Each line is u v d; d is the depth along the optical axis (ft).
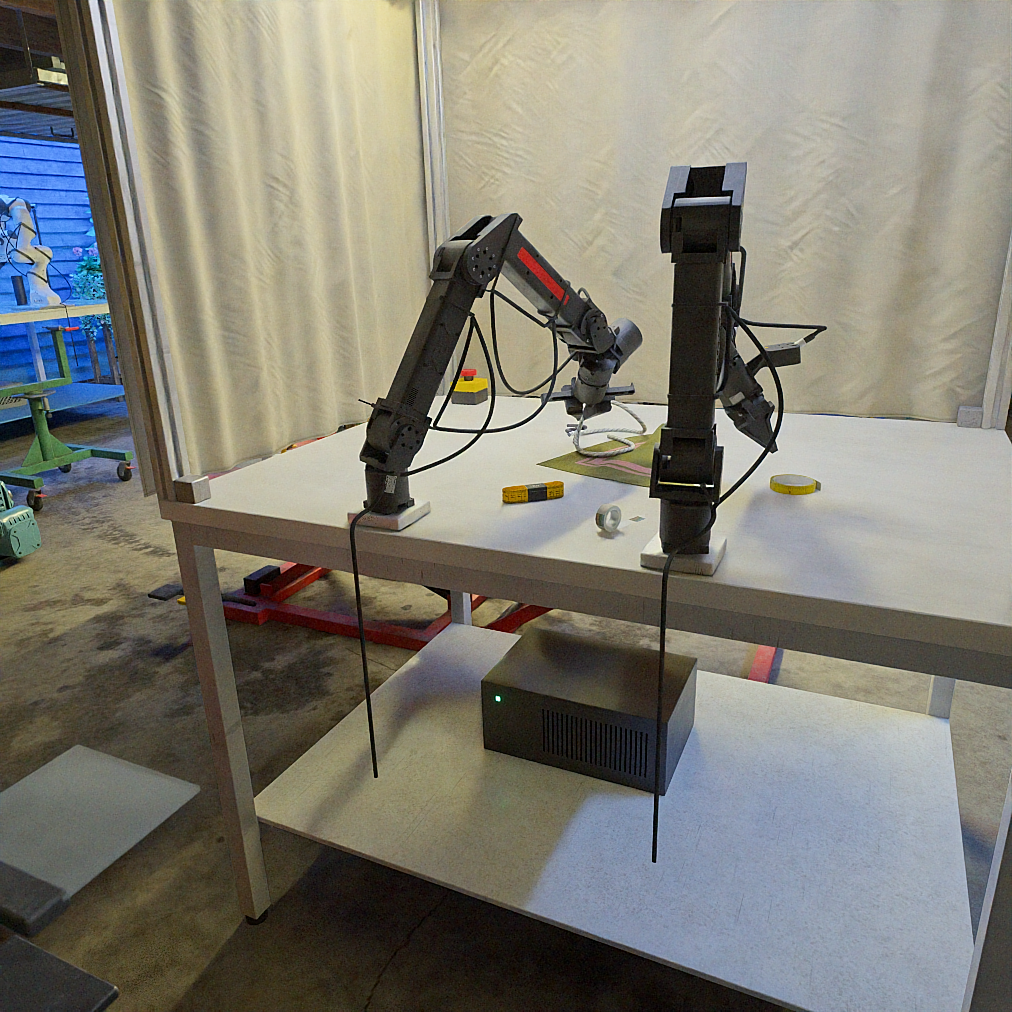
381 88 5.558
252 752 6.747
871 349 5.292
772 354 3.688
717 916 4.056
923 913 4.035
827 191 5.114
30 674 8.113
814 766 5.165
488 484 4.201
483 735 5.416
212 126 4.233
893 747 5.329
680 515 3.006
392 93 5.730
